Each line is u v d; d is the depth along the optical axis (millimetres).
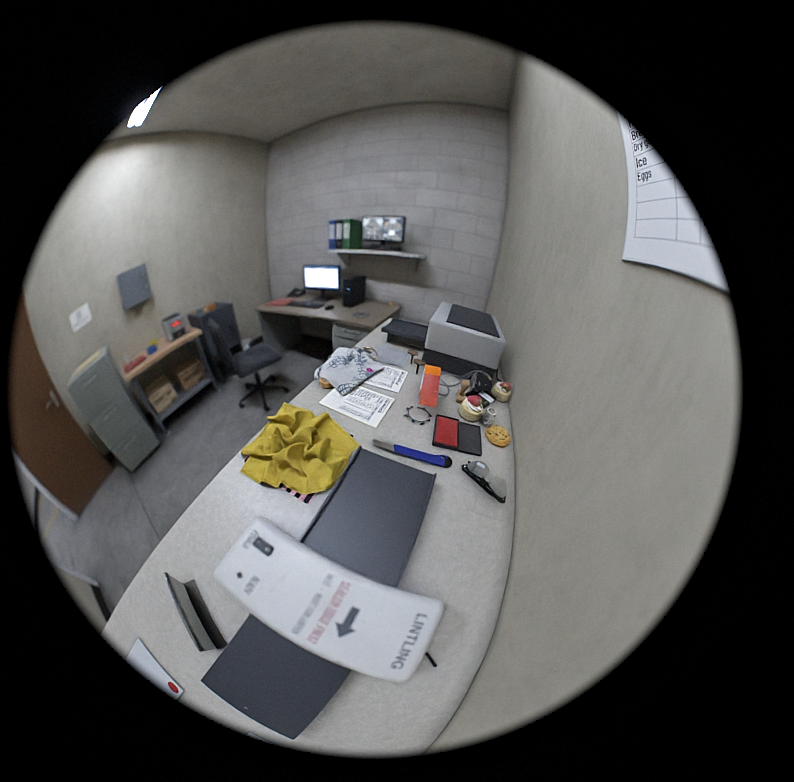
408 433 548
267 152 1300
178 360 1690
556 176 248
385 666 94
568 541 158
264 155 1304
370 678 99
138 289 913
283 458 410
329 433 528
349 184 1476
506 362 821
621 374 157
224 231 1587
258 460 435
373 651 114
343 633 135
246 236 1906
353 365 748
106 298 627
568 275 327
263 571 189
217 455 1325
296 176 1522
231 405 1789
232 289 2099
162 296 1251
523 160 488
